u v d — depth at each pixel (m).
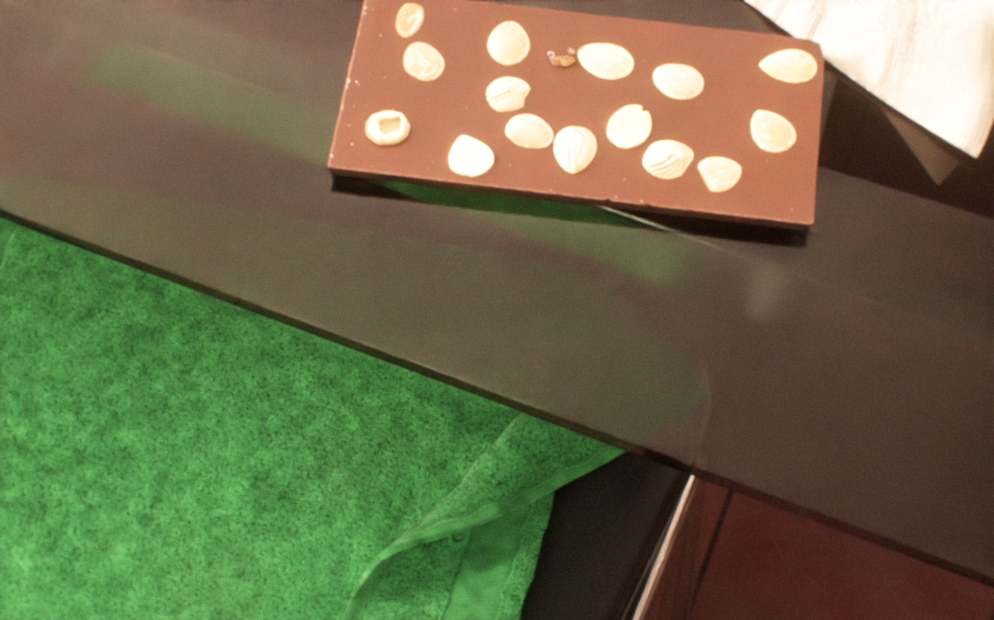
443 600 0.897
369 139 0.662
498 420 0.949
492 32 0.686
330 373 0.962
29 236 1.000
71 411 0.949
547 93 0.673
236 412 0.950
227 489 0.929
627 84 0.675
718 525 1.418
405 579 0.901
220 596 0.901
